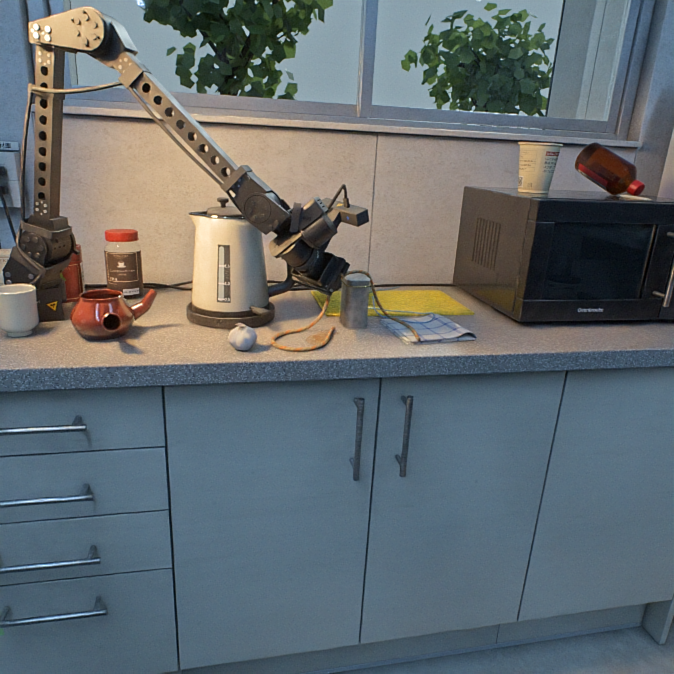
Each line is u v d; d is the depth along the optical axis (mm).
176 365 918
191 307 1170
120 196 1382
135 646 1139
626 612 1527
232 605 1156
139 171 1372
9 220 1266
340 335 1096
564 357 1073
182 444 1012
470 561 1254
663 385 1201
